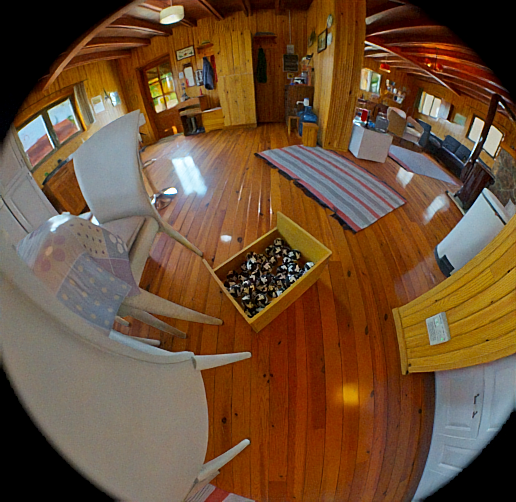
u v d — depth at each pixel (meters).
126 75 1.276
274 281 0.802
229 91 1.964
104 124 1.560
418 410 0.393
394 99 3.370
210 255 0.997
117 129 0.319
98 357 0.070
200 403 0.274
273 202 1.256
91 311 0.137
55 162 0.827
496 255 0.181
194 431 0.198
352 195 1.305
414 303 0.588
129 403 0.082
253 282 0.779
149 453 0.060
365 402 0.506
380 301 0.791
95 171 0.388
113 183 0.440
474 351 0.203
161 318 0.771
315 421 0.486
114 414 0.053
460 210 1.326
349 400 0.526
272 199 1.278
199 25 0.830
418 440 0.264
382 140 1.484
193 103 2.180
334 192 1.323
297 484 0.260
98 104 1.149
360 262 0.937
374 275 0.882
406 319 0.634
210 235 1.089
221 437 0.441
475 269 0.271
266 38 1.281
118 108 1.705
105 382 0.064
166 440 0.106
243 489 0.238
